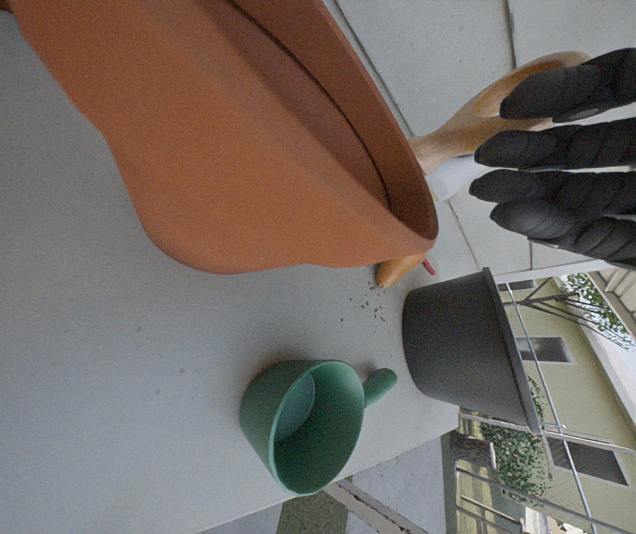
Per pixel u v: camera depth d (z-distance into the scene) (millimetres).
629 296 2122
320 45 75
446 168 260
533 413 172
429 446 1843
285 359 140
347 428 116
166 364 91
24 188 71
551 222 67
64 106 86
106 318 80
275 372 110
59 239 76
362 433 172
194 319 106
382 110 96
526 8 183
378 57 243
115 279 86
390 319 278
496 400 199
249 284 138
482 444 2117
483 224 489
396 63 246
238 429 104
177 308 102
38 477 55
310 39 73
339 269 222
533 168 88
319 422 126
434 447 1919
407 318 296
